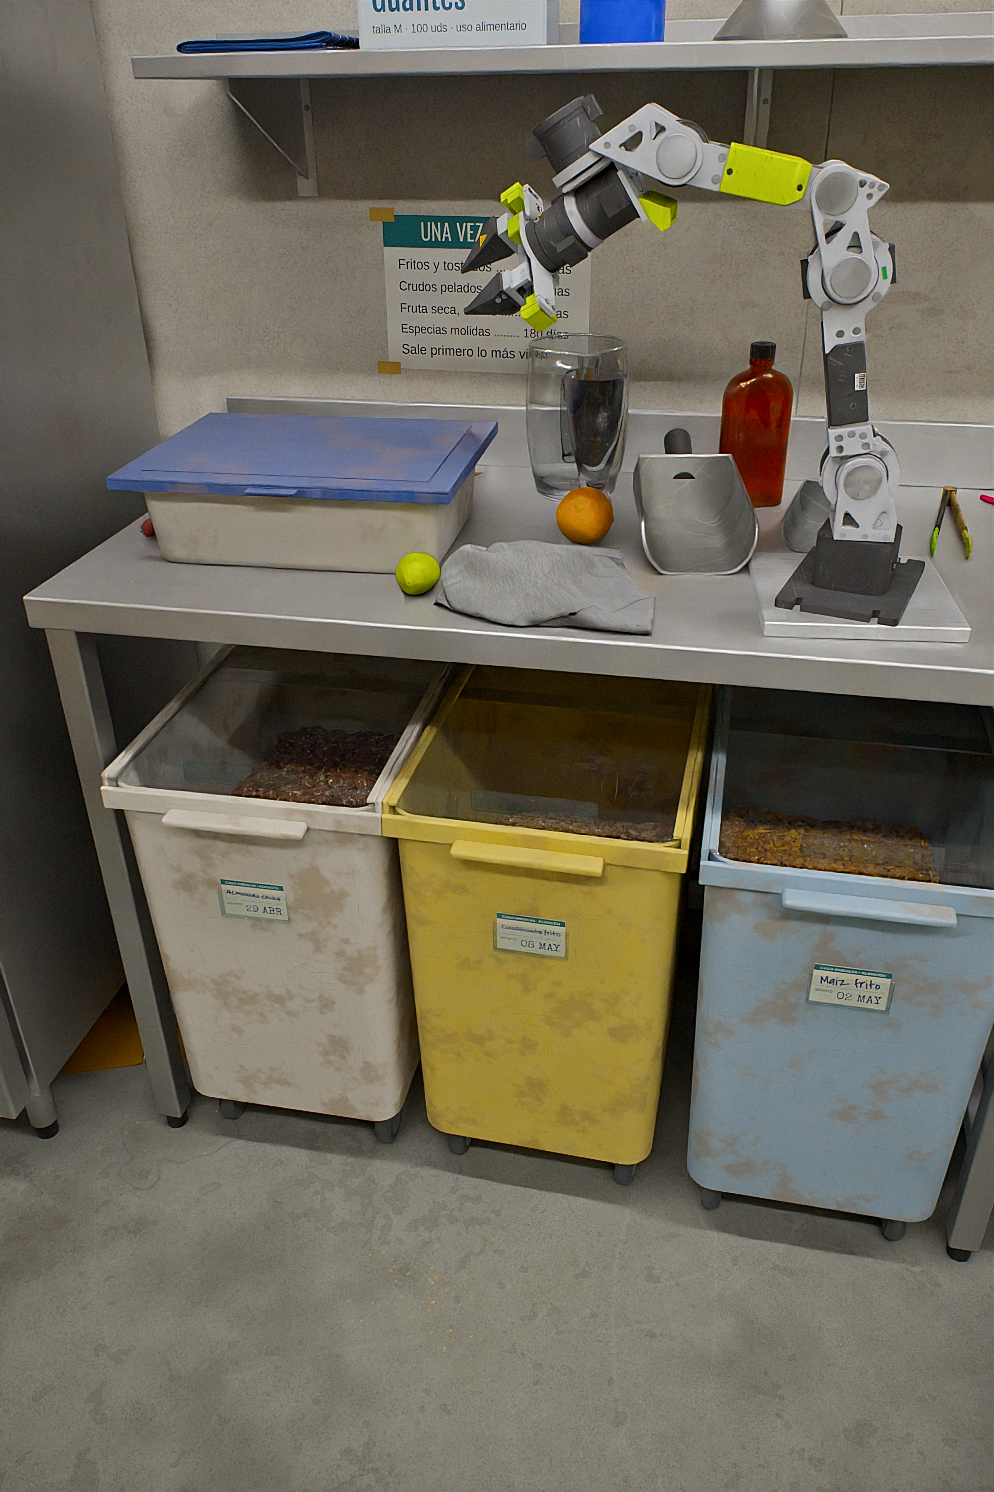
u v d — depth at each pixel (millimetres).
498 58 1262
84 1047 1927
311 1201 1663
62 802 1628
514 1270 1561
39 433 1495
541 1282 1545
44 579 1536
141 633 1306
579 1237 1604
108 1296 1536
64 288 1518
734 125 1471
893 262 1086
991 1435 1361
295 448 1417
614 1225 1620
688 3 1416
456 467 1341
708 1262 1567
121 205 1632
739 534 1396
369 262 1652
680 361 1628
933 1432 1365
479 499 1602
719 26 1411
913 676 1135
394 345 1701
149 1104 1826
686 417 1643
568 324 1633
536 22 1286
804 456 1635
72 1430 1382
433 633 1226
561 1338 1475
